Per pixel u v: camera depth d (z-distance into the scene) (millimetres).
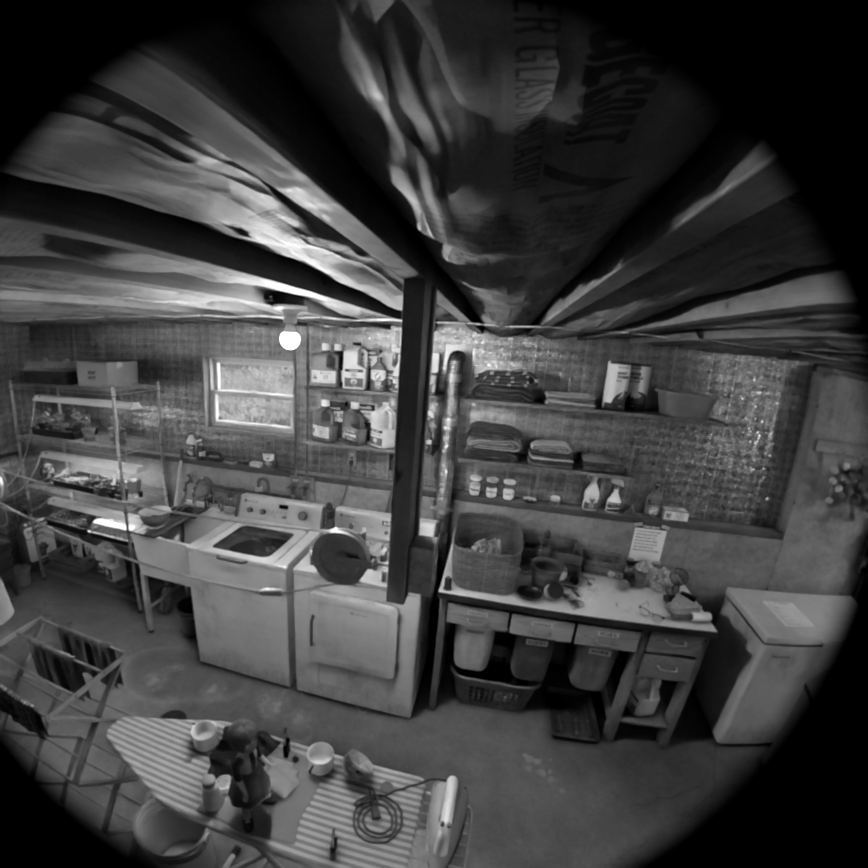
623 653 2614
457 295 1142
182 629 3032
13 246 466
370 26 143
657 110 182
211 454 3404
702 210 265
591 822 1801
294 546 2633
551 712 2518
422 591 840
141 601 3391
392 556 826
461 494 2867
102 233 435
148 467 3464
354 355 2633
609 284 602
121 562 3464
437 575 2901
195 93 168
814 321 691
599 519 2651
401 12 131
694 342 1857
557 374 2622
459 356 2564
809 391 2247
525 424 2742
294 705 2503
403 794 1173
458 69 156
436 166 266
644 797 1908
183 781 1144
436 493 2794
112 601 3344
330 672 2490
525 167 254
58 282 781
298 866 1581
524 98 174
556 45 135
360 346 2684
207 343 3182
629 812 1832
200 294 1059
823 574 2343
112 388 2796
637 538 2614
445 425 2649
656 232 359
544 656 2298
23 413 3699
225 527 2839
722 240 431
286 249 655
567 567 2502
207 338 3172
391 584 841
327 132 288
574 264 560
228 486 3235
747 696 2045
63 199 379
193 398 3329
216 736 1285
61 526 3430
